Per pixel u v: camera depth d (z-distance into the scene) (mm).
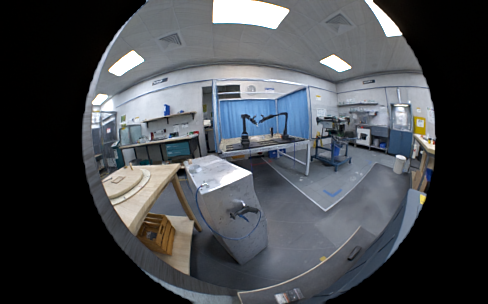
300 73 3277
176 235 457
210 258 444
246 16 975
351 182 1295
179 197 646
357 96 3002
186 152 1906
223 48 1869
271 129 2327
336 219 748
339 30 929
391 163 1219
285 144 1544
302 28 1222
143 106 1867
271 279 279
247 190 446
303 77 3333
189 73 2246
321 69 2954
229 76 2618
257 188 1632
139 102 1777
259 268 397
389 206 422
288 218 958
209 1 477
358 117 3162
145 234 267
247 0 607
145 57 966
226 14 856
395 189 559
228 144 1805
